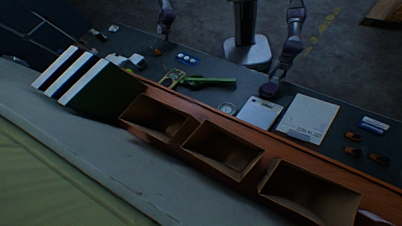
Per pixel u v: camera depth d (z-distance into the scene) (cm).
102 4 307.1
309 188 61.0
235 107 119.8
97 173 30.2
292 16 111.0
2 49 134.1
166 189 35.9
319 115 112.4
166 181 40.4
